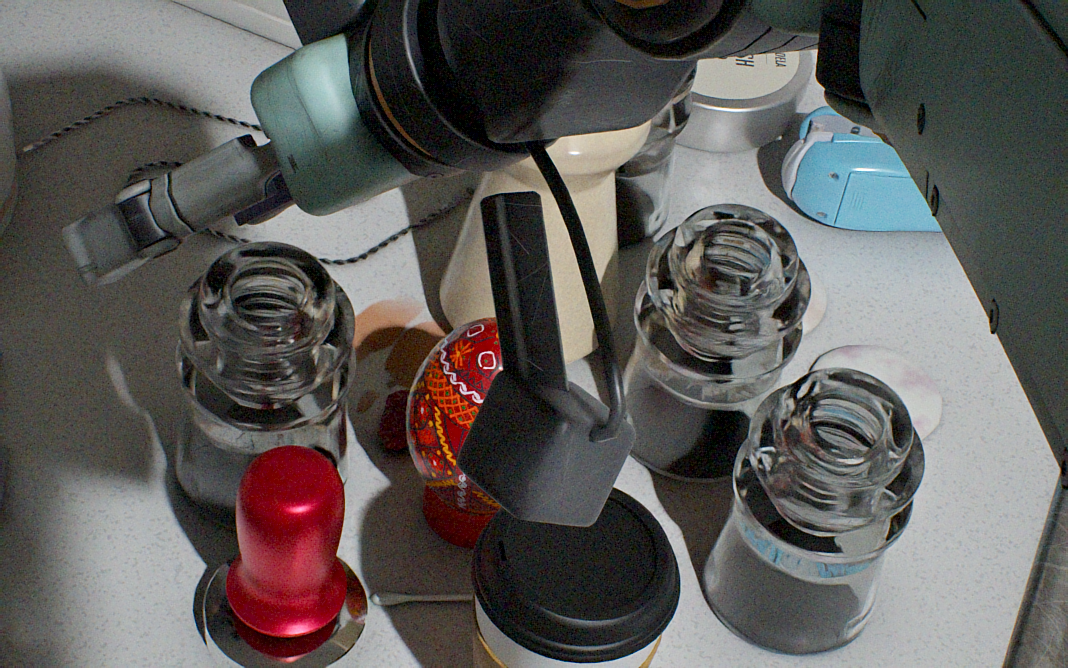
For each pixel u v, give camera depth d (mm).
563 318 802
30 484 762
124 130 897
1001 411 845
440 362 714
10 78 911
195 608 734
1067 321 202
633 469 801
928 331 871
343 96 422
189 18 953
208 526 759
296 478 668
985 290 240
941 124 261
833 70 320
